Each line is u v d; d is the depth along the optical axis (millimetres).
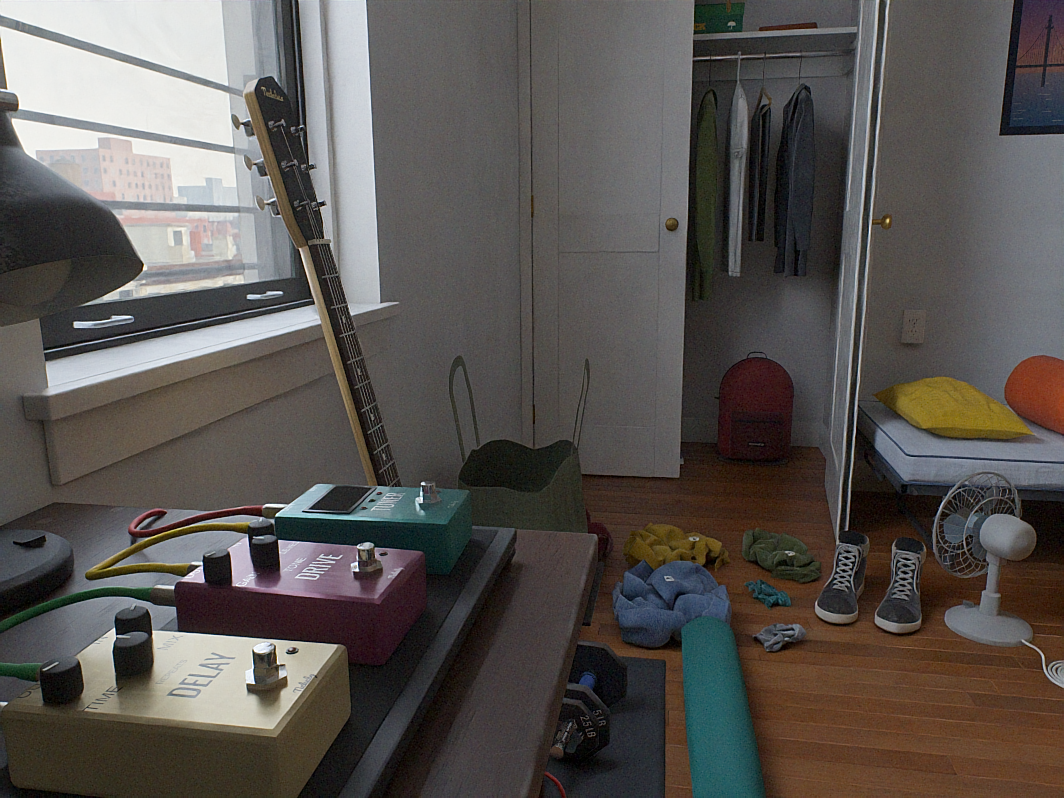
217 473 1084
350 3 1539
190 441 1021
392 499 570
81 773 323
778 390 3265
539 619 526
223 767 311
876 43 2201
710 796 1255
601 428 3156
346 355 897
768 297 3531
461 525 561
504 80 2717
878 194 2798
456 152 2172
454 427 2234
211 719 315
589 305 3070
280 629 429
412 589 458
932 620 2018
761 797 1271
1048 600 2120
